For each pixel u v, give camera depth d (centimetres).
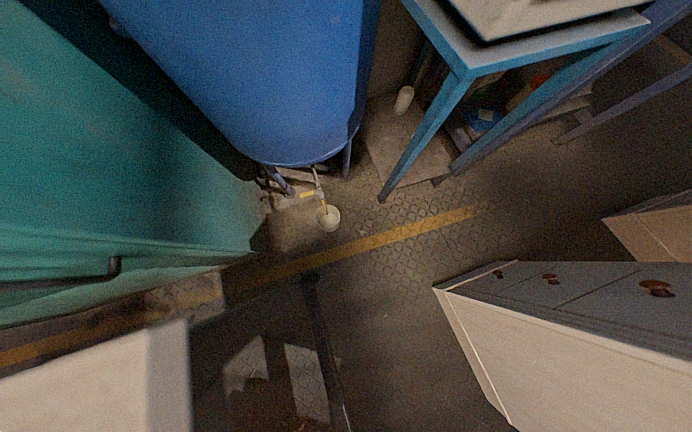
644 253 72.4
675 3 29.6
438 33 28.5
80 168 21.1
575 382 31.2
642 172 87.4
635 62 110.8
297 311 71.6
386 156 76.5
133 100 30.9
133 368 7.8
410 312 70.6
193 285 75.5
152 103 34.9
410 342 67.5
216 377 12.0
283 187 77.6
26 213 16.3
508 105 77.2
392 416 60.9
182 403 8.8
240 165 68.6
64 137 20.5
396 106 80.0
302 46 22.1
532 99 41.9
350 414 61.3
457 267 75.5
